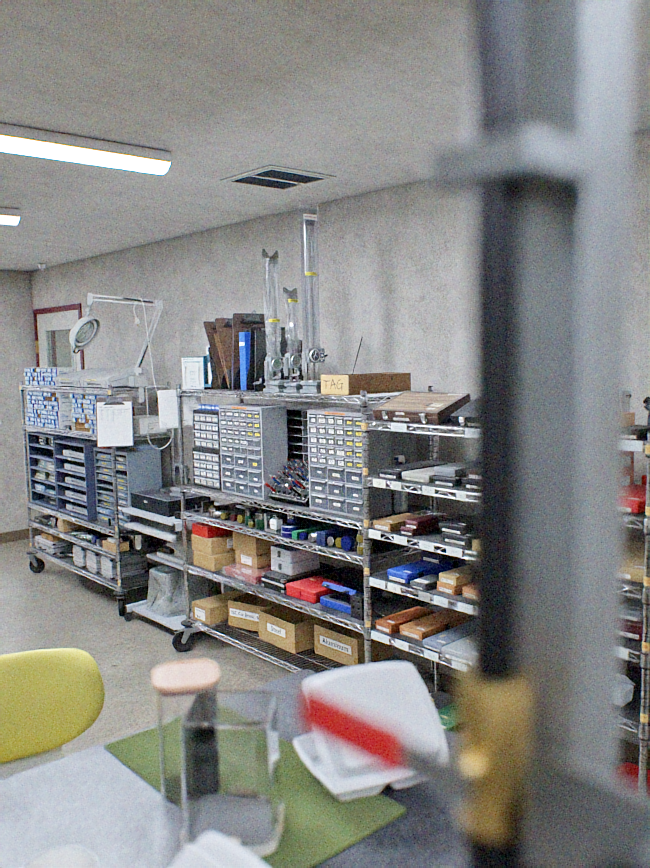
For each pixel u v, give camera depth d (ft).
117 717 12.394
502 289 1.105
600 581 1.260
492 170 1.074
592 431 1.213
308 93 8.137
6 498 24.252
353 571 13.312
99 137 9.600
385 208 13.092
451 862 3.824
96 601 18.307
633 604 8.369
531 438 1.265
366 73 7.581
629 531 10.366
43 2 5.892
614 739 1.329
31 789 4.546
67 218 15.173
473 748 1.174
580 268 1.176
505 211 1.096
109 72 7.398
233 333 13.277
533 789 1.305
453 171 1.123
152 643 15.566
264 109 8.643
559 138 1.063
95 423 17.366
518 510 1.166
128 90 7.917
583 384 1.191
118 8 6.030
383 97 8.315
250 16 6.233
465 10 6.200
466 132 9.727
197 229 16.881
